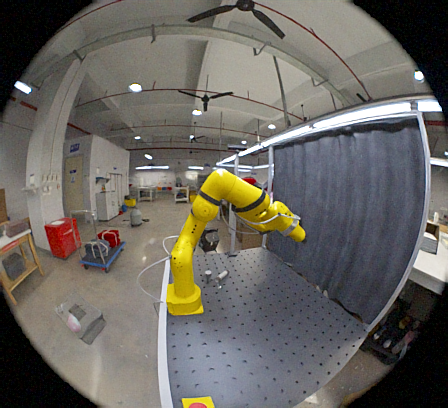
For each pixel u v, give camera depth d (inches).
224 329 13.52
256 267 29.65
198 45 71.08
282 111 163.58
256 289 22.15
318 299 16.53
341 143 15.82
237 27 43.49
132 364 12.12
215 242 83.14
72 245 50.59
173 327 12.90
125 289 42.73
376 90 48.02
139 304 37.27
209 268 29.14
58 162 45.64
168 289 17.72
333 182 18.70
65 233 45.28
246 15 32.15
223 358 8.77
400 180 6.61
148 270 60.77
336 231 18.02
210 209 14.45
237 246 98.22
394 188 7.74
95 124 169.25
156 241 96.96
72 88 31.71
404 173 5.77
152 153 385.61
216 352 9.67
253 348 10.07
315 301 16.46
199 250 89.93
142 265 63.95
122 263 60.90
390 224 8.32
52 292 16.30
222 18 29.67
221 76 126.40
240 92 162.62
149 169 391.69
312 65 65.65
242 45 55.87
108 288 39.17
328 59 54.07
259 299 19.45
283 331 12.05
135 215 118.51
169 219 158.53
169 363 7.04
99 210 119.66
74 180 94.60
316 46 45.10
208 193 14.44
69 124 91.63
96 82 60.61
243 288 22.62
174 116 244.10
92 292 32.32
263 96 165.89
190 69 109.50
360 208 13.43
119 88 110.18
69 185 92.48
